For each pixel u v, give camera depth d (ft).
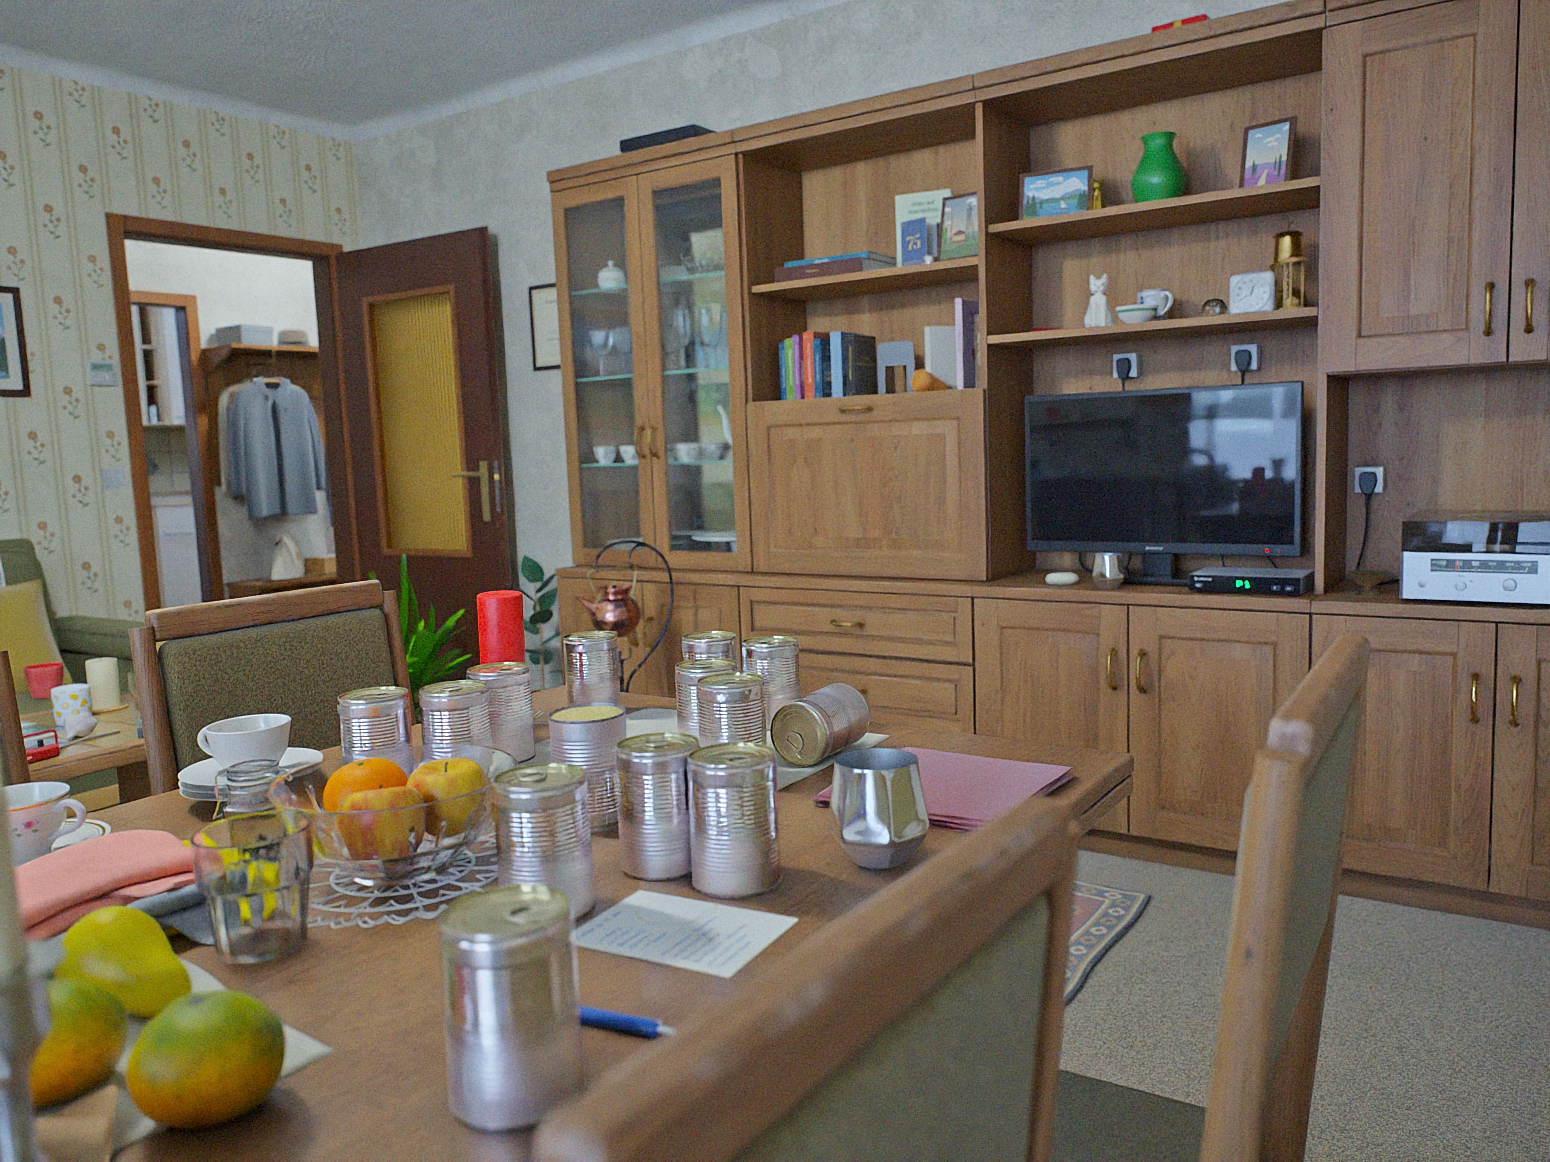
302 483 22.071
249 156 15.481
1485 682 8.235
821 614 11.355
